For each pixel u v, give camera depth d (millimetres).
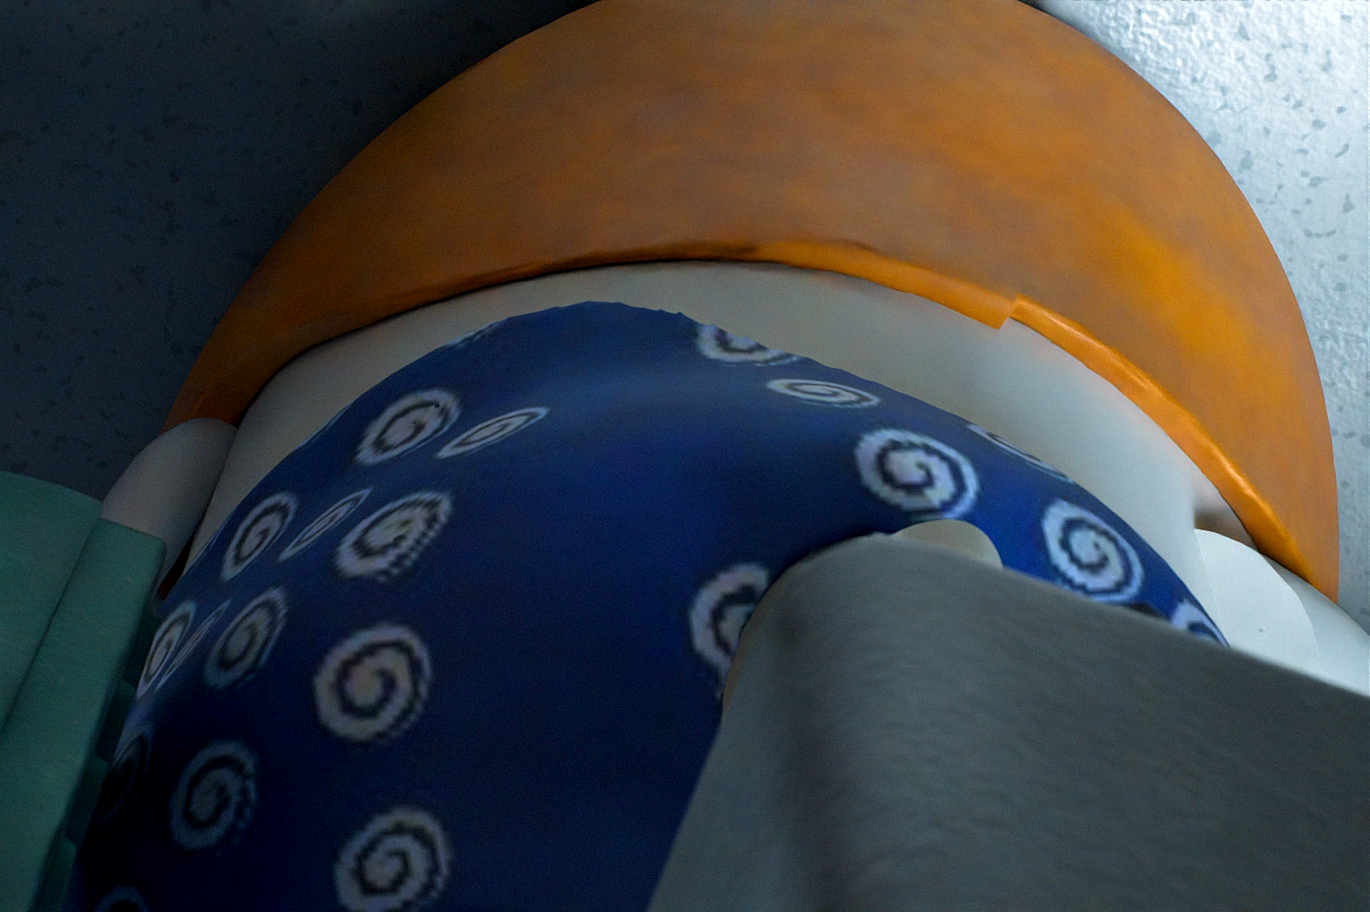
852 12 234
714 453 178
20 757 151
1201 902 74
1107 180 226
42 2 253
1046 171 223
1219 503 219
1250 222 242
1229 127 252
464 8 252
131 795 182
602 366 191
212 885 175
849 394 185
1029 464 183
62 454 262
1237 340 226
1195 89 251
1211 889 75
